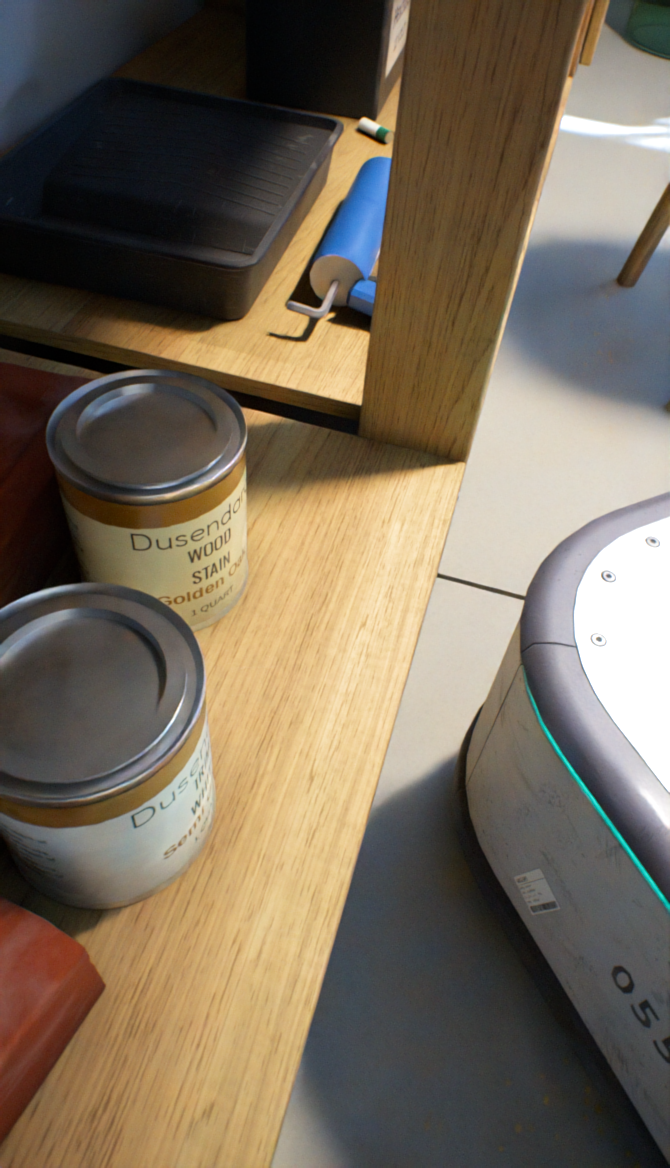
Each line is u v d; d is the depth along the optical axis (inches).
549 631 16.23
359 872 23.11
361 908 22.47
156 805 13.66
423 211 19.90
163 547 17.71
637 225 50.53
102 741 13.09
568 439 36.36
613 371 40.09
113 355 27.93
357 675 19.89
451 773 25.34
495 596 30.11
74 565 21.34
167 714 13.26
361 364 28.07
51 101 39.57
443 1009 21.00
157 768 12.81
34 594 14.65
